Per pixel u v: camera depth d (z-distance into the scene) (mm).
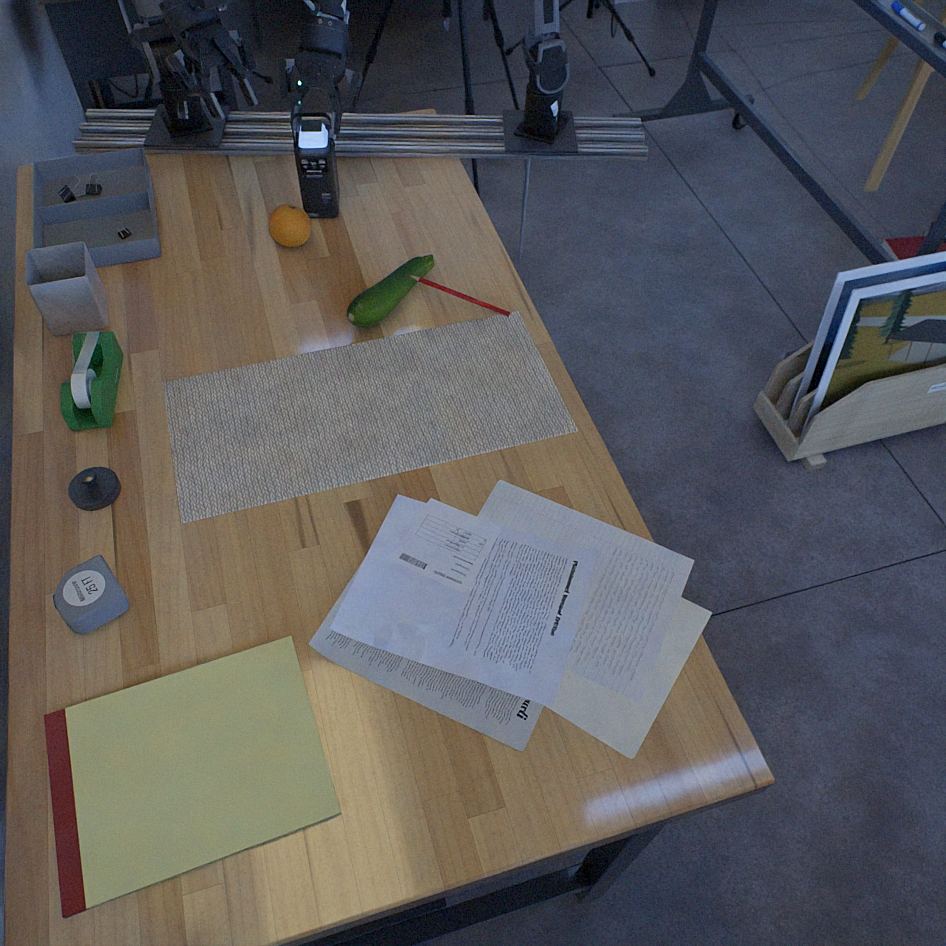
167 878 822
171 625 986
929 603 2055
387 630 988
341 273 1362
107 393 1150
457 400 1202
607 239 2855
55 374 1215
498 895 1463
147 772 879
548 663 968
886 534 2172
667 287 2718
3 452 1336
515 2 3854
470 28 3698
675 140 3221
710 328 2610
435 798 878
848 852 1709
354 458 1135
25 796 868
